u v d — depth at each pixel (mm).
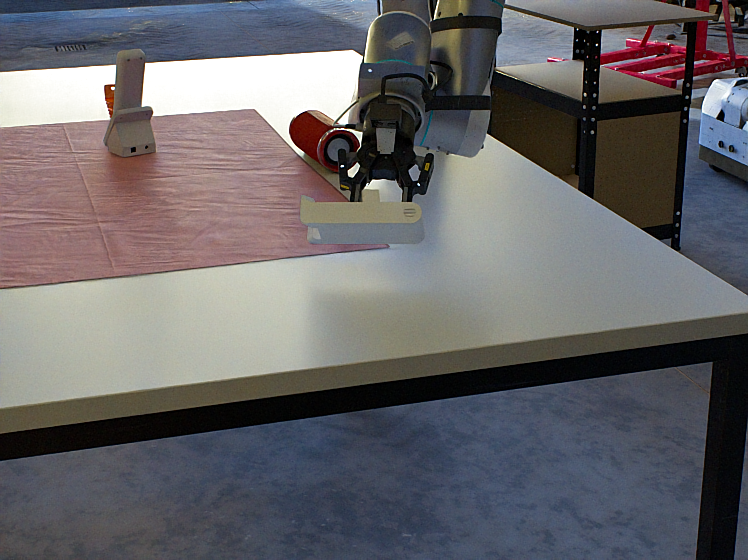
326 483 3140
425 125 2044
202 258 1872
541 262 1848
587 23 4263
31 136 2550
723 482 1758
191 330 1623
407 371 1551
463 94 2047
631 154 4500
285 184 2224
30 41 8816
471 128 2050
